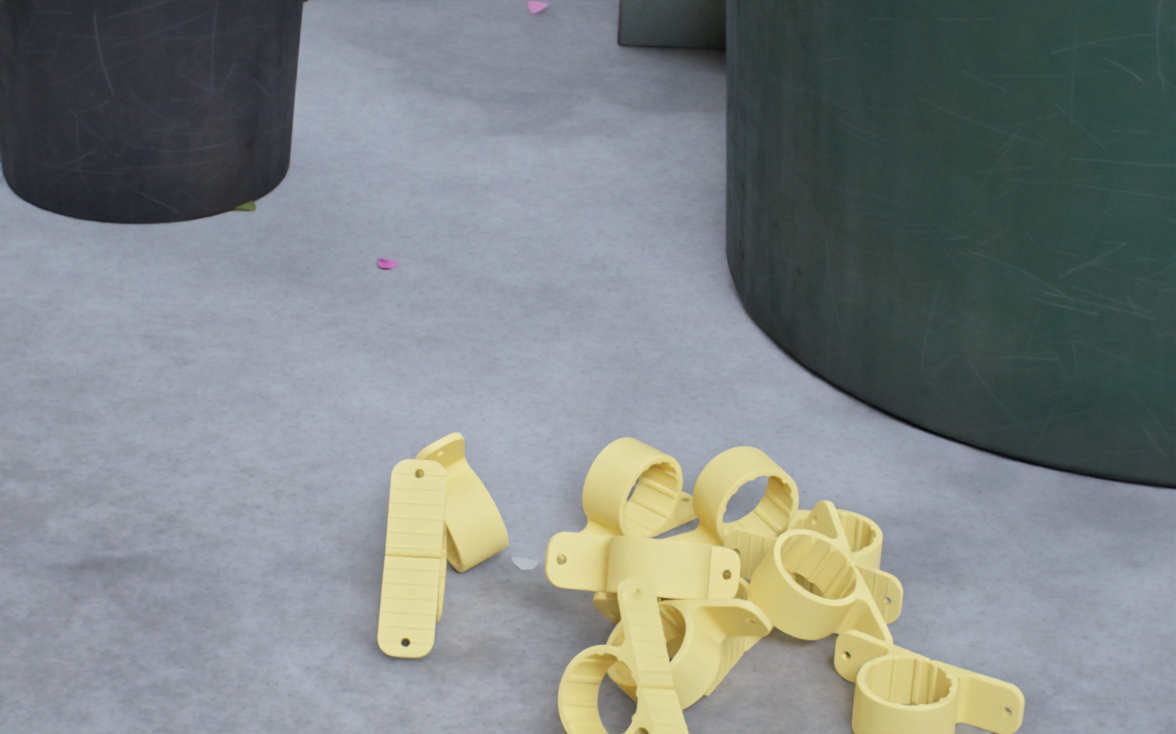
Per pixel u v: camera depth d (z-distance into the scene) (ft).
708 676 3.281
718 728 3.294
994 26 3.606
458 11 5.337
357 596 3.513
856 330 3.960
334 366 4.050
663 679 3.202
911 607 3.545
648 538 3.304
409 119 4.864
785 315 4.099
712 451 3.877
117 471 3.760
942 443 3.924
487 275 4.334
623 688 3.280
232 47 4.348
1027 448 3.856
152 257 4.342
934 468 3.861
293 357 4.069
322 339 4.123
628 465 3.596
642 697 3.159
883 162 3.810
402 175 4.653
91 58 4.295
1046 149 3.644
